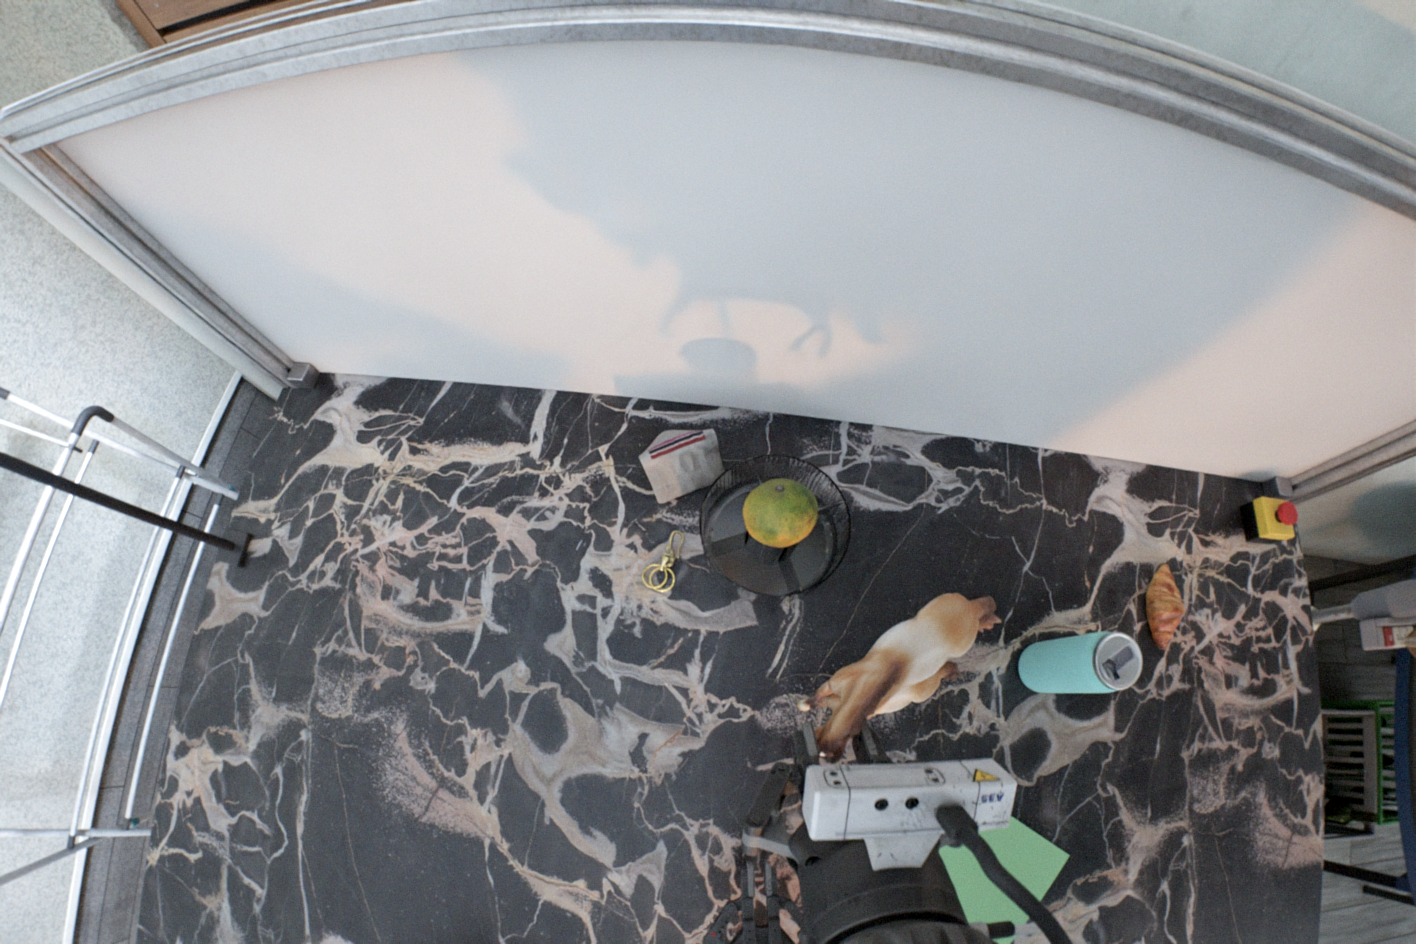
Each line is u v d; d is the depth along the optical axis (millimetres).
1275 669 649
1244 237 361
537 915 579
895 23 264
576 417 840
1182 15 346
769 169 422
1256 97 227
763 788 293
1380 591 675
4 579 792
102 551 1053
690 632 718
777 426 826
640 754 660
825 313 595
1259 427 620
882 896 196
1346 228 311
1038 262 460
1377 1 252
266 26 288
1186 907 532
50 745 875
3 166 650
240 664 699
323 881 583
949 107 337
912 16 252
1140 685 661
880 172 406
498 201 487
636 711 681
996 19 241
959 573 736
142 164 422
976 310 543
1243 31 334
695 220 490
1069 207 393
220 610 730
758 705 681
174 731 654
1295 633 667
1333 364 462
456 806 632
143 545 1182
